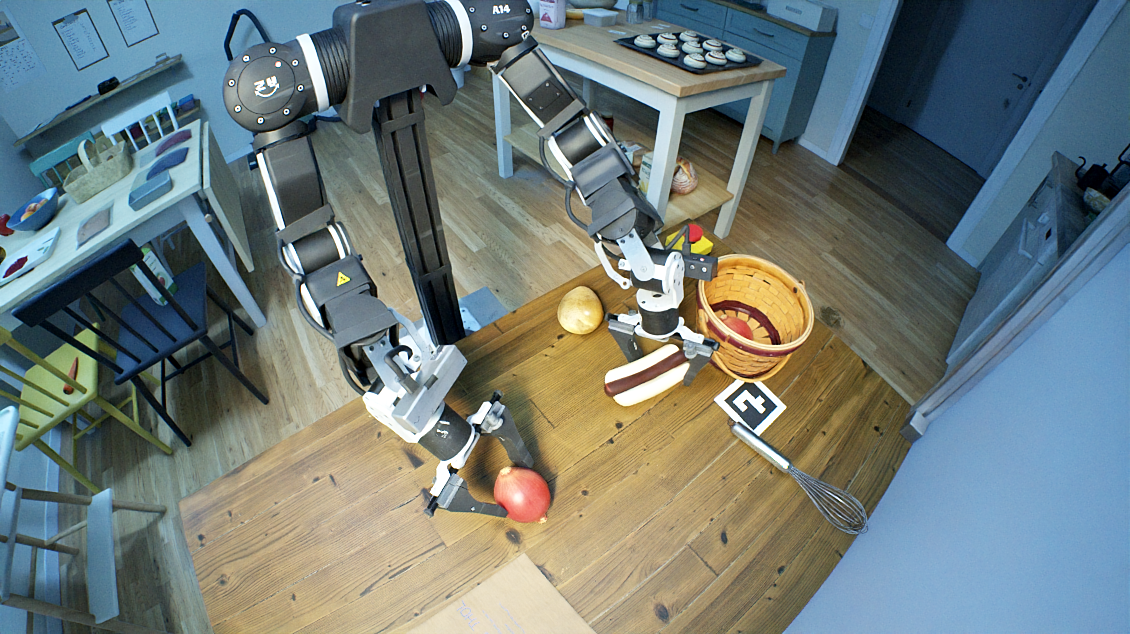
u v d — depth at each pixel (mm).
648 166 1650
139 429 1139
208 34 1990
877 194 2422
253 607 456
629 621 478
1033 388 313
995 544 218
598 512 574
